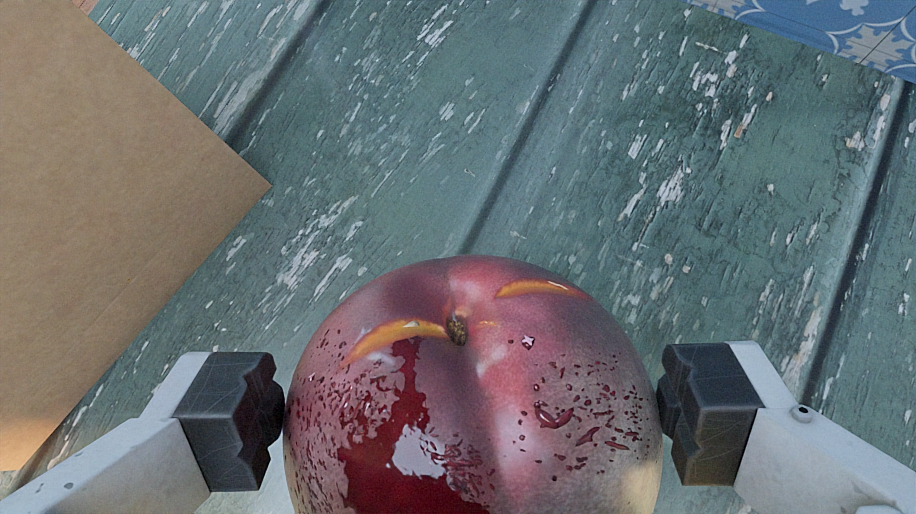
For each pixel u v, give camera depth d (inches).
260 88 16.11
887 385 12.56
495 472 3.16
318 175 15.18
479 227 14.40
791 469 3.06
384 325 3.70
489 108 15.33
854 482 2.73
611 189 14.40
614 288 13.69
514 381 3.30
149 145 11.11
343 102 15.75
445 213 14.58
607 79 15.30
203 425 3.31
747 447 3.31
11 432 12.61
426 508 3.07
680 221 14.02
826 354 12.86
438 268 4.25
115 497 3.01
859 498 2.73
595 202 14.34
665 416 3.84
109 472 2.94
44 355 12.09
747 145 14.45
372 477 3.18
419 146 15.18
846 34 14.23
